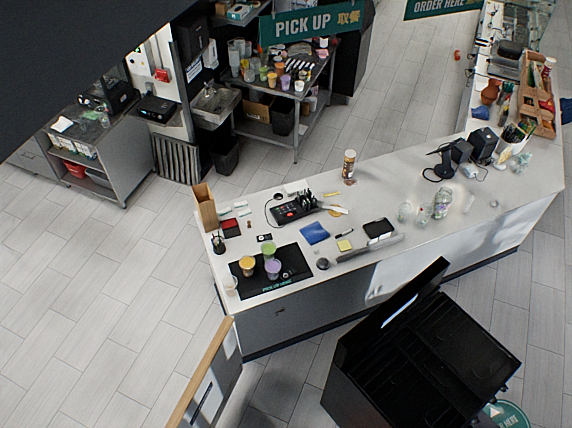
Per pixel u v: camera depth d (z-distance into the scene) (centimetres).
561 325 319.4
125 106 352.0
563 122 483.9
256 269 253.9
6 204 399.0
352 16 147.0
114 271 351.7
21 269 351.4
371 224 276.6
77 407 279.8
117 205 398.6
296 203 284.0
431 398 201.1
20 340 310.1
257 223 277.2
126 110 348.4
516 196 293.4
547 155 321.7
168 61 320.2
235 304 239.8
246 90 455.7
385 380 203.8
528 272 351.6
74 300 333.5
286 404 284.5
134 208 396.2
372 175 305.6
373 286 292.6
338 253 262.4
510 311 328.4
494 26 461.0
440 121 481.8
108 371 297.1
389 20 642.8
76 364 299.7
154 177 422.3
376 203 288.6
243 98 427.7
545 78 320.2
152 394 287.5
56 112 75.8
